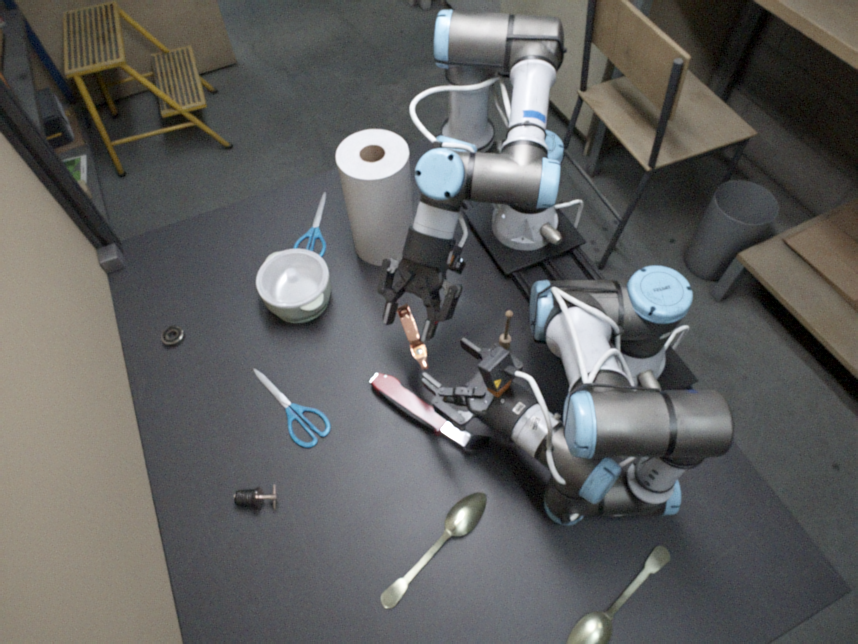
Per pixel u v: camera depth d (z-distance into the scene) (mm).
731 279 1800
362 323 1051
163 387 990
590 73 2027
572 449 627
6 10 2017
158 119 2478
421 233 825
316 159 2317
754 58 2062
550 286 798
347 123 2432
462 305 1067
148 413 964
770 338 1824
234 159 2329
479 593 805
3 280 694
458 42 768
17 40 1912
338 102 2509
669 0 1835
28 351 685
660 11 1855
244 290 1097
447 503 873
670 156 1632
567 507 777
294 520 864
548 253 1095
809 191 2074
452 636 777
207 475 905
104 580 643
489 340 1025
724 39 2114
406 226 1061
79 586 588
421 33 2779
